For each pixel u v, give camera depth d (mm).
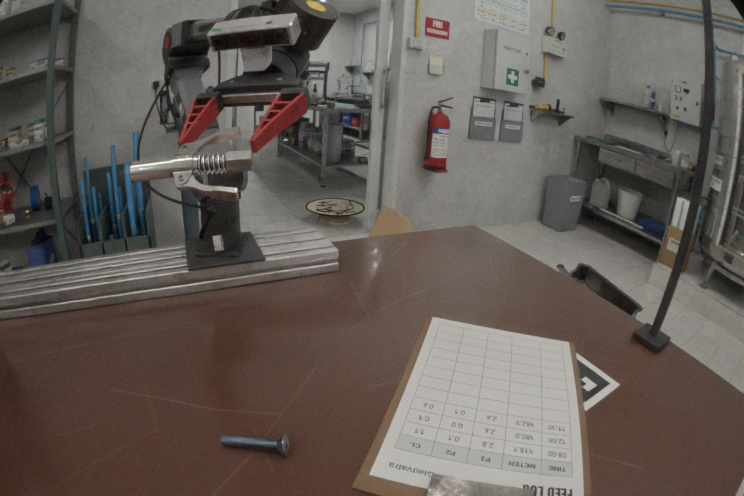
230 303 594
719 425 332
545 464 333
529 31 2698
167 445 332
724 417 343
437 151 2586
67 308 512
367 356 503
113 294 550
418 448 362
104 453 300
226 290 629
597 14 2941
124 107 1778
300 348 509
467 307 628
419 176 2795
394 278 707
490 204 3198
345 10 7771
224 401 405
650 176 2661
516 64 2591
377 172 2797
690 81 2339
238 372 453
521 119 2994
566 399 422
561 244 3010
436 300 644
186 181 299
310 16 362
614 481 301
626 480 298
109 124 1772
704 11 315
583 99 3256
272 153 5792
